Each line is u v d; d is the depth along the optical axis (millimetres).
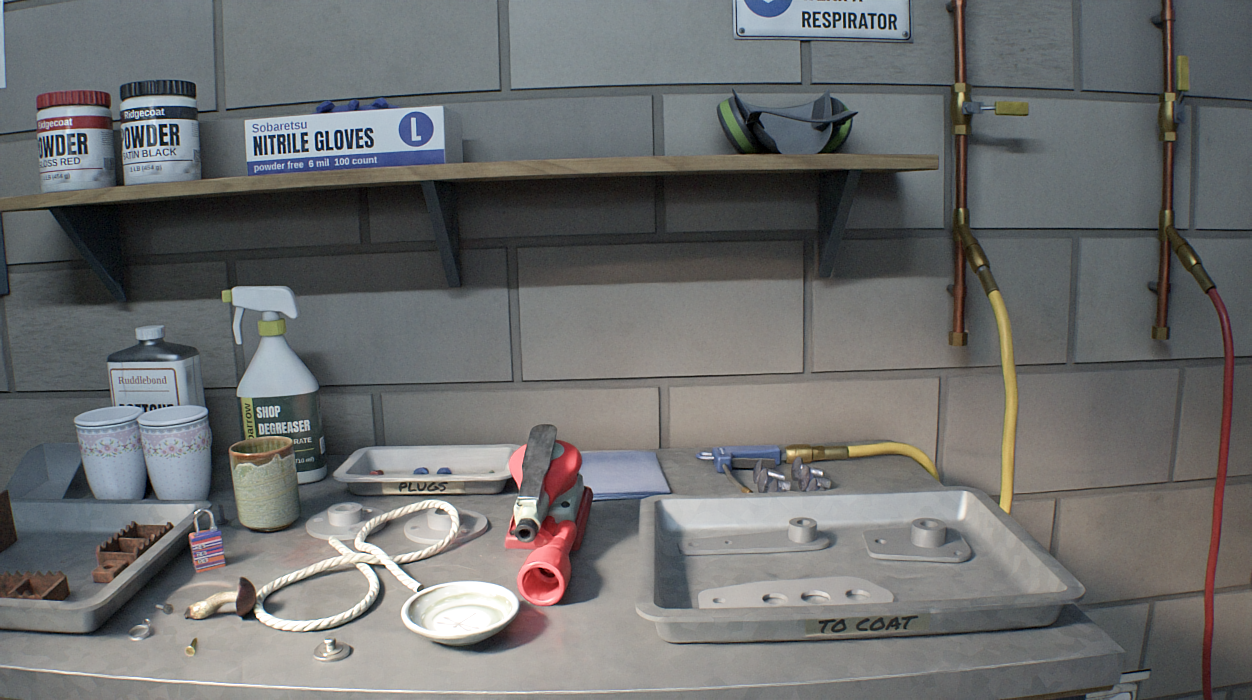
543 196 1149
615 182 1146
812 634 643
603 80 1123
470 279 1170
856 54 1114
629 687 597
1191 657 1268
